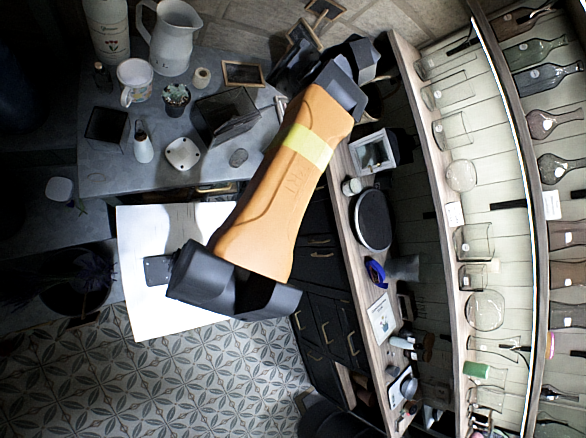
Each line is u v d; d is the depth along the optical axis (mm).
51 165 410
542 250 475
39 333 482
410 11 618
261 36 615
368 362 904
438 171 692
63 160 421
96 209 525
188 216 475
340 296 957
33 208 376
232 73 611
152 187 436
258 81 680
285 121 211
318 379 1337
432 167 673
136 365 748
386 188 960
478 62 686
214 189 619
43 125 311
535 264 517
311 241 974
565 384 566
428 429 1183
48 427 399
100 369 623
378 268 865
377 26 680
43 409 410
